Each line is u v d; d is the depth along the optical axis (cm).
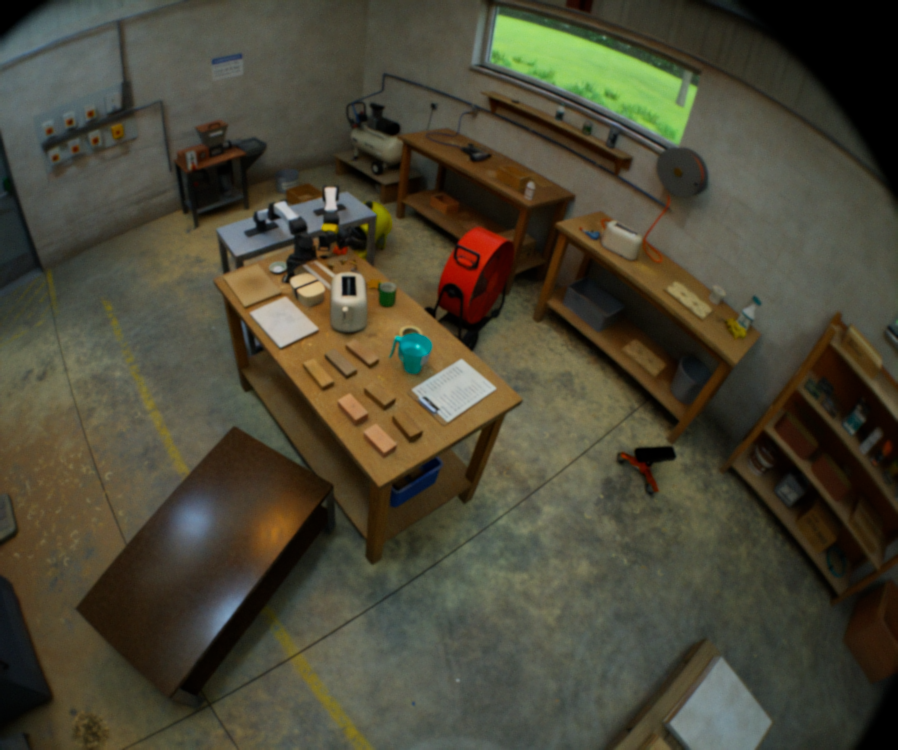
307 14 356.0
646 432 320.5
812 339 232.5
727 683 197.6
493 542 266.9
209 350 335.3
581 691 219.0
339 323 223.3
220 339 342.2
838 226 180.5
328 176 504.2
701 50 200.1
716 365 311.8
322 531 264.1
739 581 255.8
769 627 236.1
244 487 225.6
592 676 223.7
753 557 266.0
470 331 332.0
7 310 357.7
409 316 238.0
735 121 203.7
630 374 323.0
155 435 291.0
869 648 201.1
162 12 274.9
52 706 187.2
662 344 347.2
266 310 232.0
